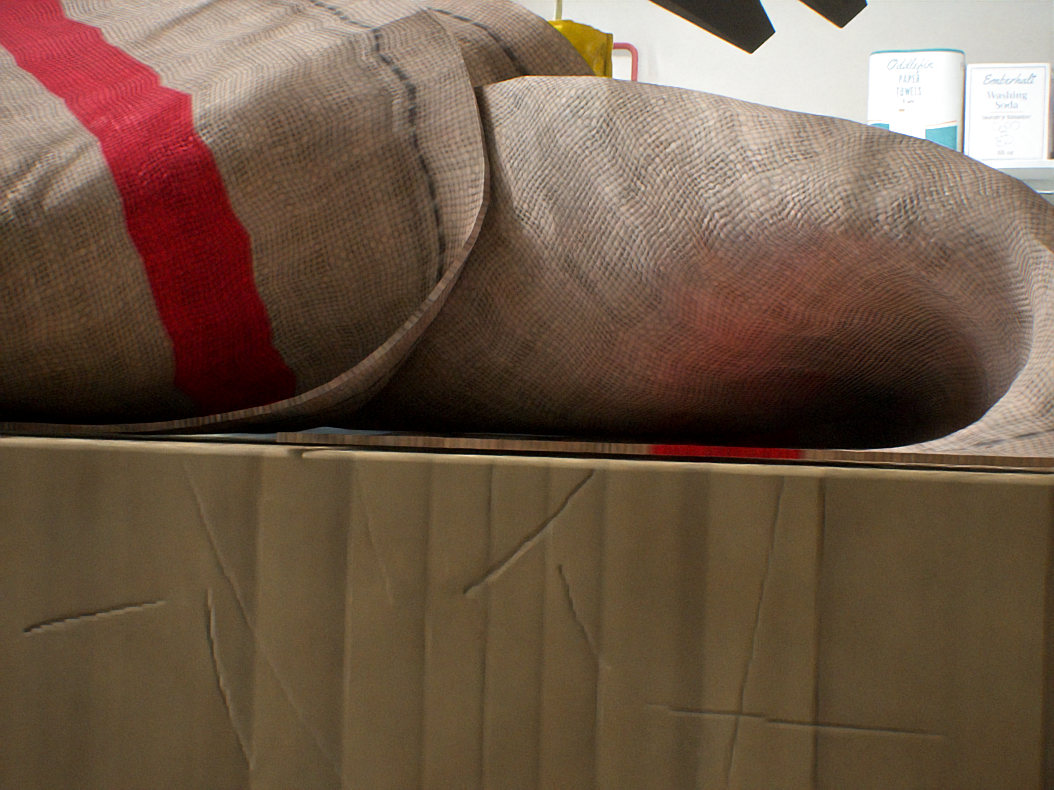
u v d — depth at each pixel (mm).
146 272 285
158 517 227
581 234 278
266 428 297
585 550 212
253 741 223
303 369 300
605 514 212
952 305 256
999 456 217
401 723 218
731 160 263
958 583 201
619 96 273
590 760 212
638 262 274
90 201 284
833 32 6928
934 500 202
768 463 241
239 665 224
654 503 210
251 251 289
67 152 289
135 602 228
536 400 293
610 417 293
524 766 214
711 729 208
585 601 212
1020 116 6548
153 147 288
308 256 291
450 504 217
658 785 210
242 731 224
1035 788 198
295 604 222
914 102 6660
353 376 283
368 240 290
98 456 230
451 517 217
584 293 281
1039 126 6530
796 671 206
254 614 224
